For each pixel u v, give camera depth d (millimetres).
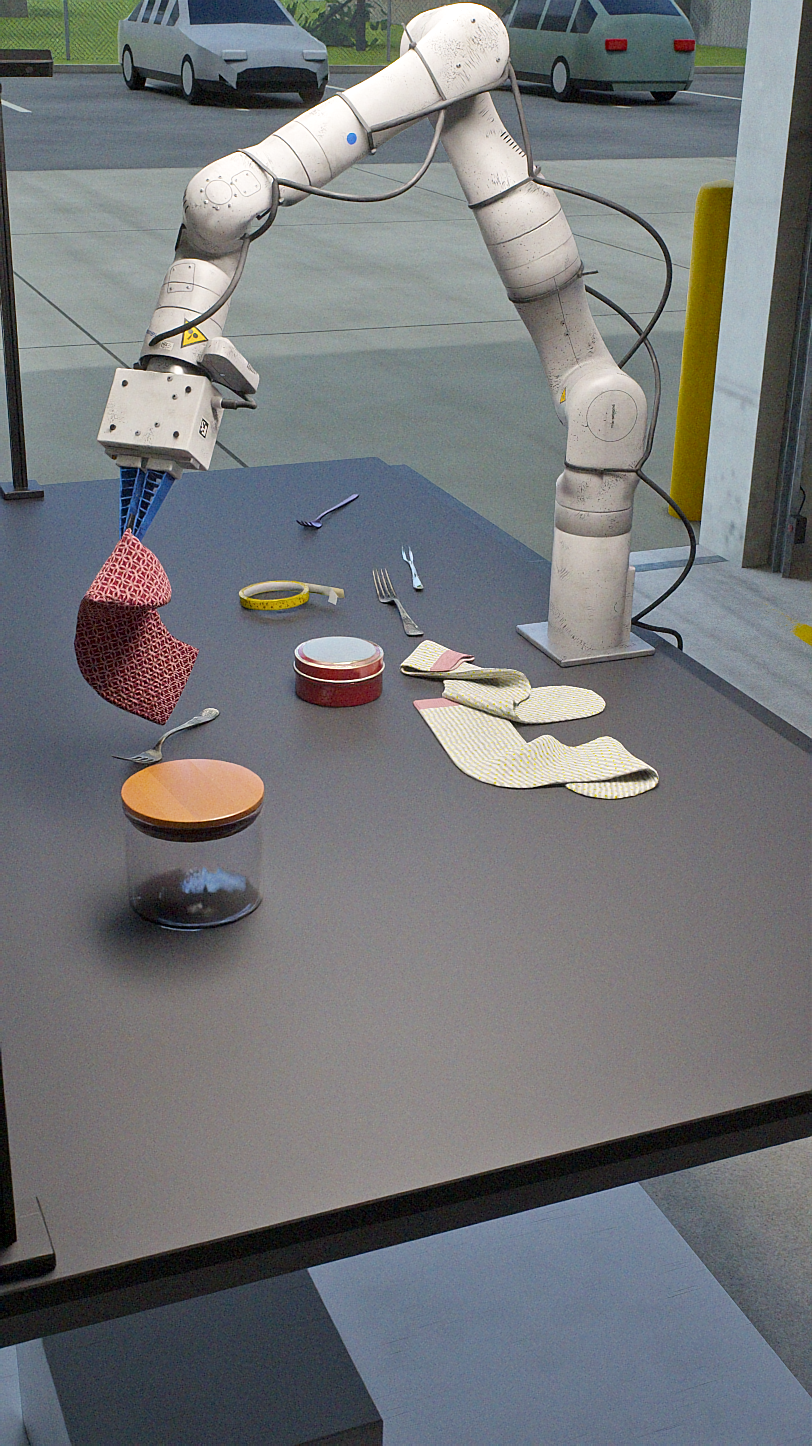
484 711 1871
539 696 1913
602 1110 1225
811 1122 1281
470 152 1831
